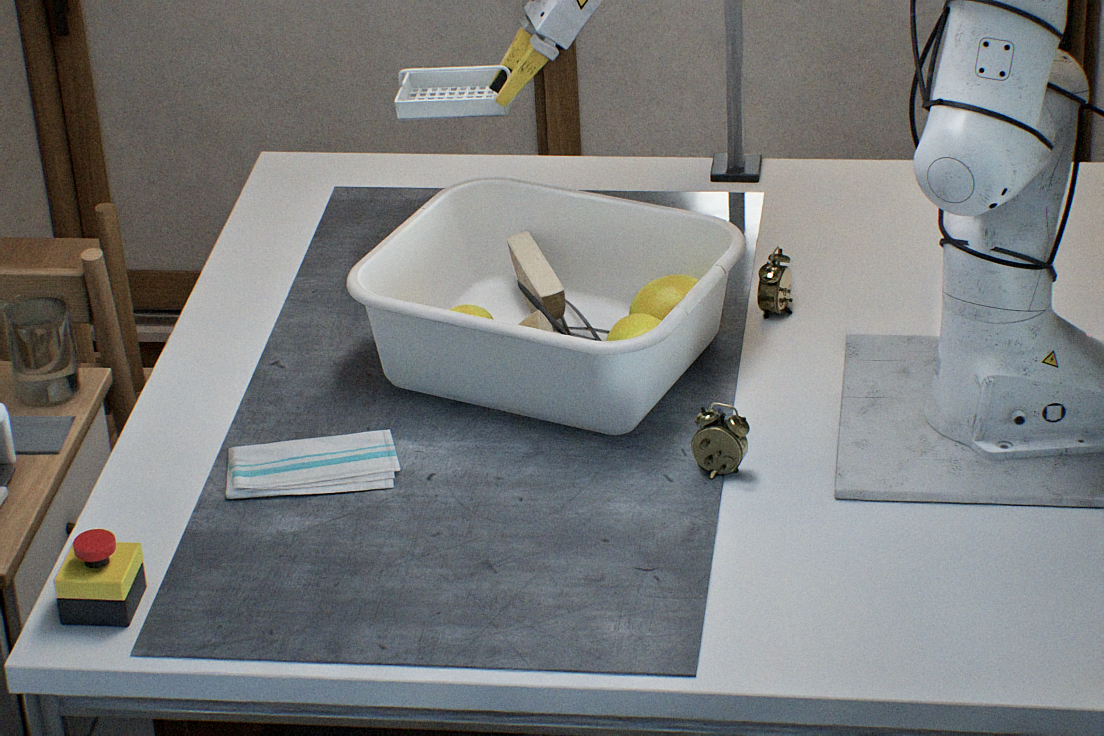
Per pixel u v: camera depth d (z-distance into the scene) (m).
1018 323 2.778
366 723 2.606
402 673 2.570
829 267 3.208
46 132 4.442
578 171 3.455
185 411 2.997
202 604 2.676
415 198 3.405
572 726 2.577
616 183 3.421
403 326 2.940
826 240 3.266
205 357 3.096
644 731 2.569
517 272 3.137
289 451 2.887
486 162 3.490
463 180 3.449
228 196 4.541
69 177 4.531
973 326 2.787
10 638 2.940
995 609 2.614
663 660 2.563
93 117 4.487
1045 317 2.797
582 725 2.576
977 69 2.629
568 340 2.827
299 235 3.341
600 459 2.867
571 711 2.555
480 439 2.912
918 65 2.712
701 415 2.812
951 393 2.838
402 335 2.950
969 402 2.818
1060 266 3.184
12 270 3.263
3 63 4.287
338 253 3.289
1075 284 3.146
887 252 3.233
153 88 4.454
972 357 2.803
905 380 2.957
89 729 3.177
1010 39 2.613
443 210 3.122
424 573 2.703
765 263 3.224
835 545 2.717
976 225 2.757
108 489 2.869
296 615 2.652
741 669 2.551
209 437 2.948
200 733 3.815
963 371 2.815
